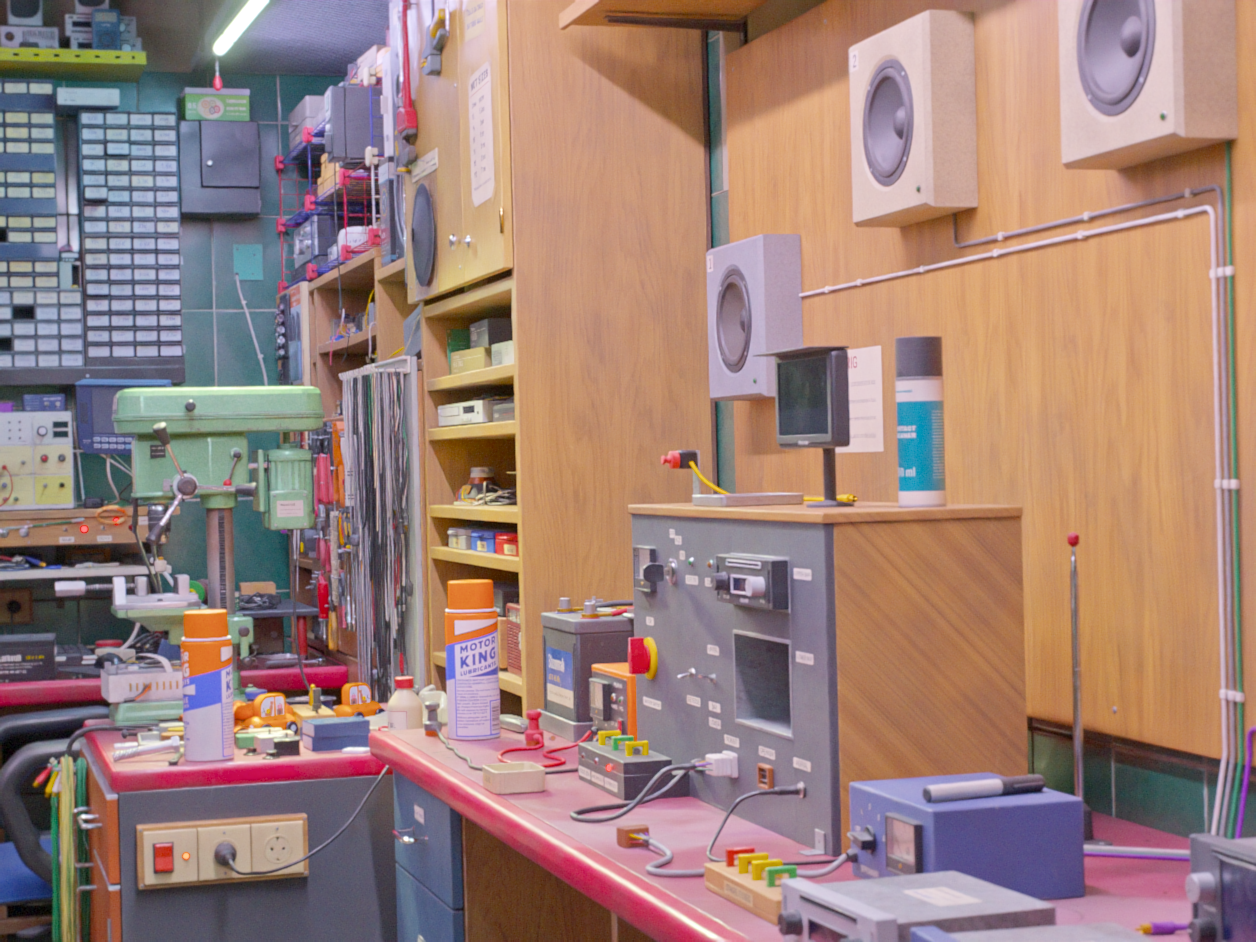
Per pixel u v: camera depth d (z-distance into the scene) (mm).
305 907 3688
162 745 3713
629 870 2335
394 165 4865
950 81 2841
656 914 2154
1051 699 2698
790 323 3440
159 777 3616
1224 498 2321
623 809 2744
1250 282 2264
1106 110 2395
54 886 4220
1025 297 2735
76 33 6077
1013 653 2442
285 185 6420
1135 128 2337
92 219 6096
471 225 4004
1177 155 2391
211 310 6361
